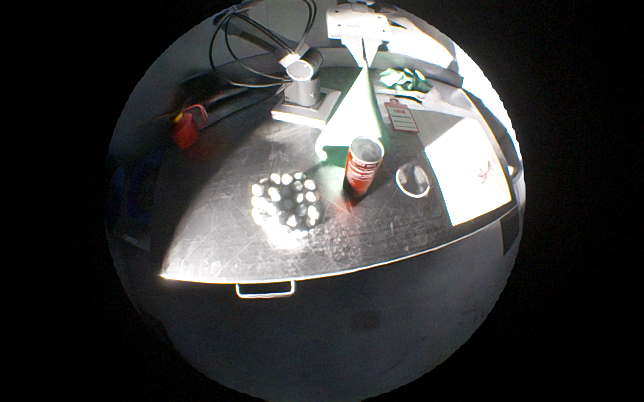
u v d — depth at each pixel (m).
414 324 0.972
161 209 0.399
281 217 0.310
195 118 0.521
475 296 0.968
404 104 0.518
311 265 0.353
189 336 0.907
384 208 0.393
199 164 0.446
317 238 0.373
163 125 0.677
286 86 0.436
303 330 1.006
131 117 0.496
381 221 0.383
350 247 0.365
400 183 0.415
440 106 0.535
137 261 1.118
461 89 0.627
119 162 0.703
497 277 0.975
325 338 0.980
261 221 0.309
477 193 0.400
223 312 1.036
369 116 0.328
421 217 0.383
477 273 1.055
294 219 0.315
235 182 0.422
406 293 1.074
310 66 0.361
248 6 0.205
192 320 0.980
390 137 0.466
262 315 1.043
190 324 0.962
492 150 0.469
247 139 0.469
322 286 1.121
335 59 0.572
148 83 0.398
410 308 1.028
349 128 0.346
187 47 0.363
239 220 0.388
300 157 0.443
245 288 1.112
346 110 0.320
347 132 0.356
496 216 0.371
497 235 1.159
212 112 0.524
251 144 0.462
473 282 1.030
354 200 0.401
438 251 1.170
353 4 0.157
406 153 0.447
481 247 1.141
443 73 0.578
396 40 0.485
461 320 0.899
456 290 1.032
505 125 0.811
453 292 1.030
